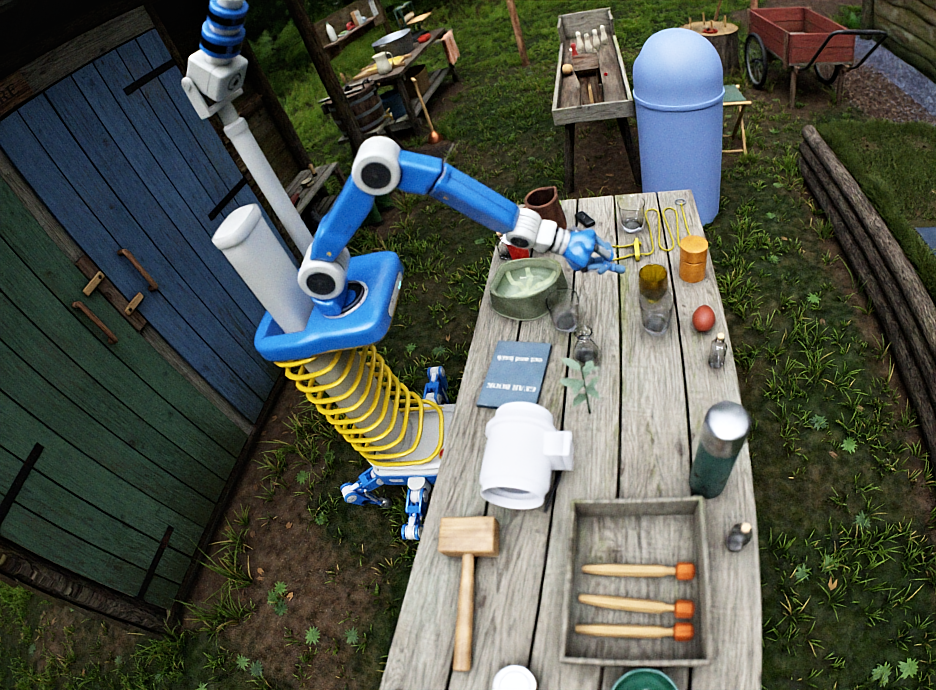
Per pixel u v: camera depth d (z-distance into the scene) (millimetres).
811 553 1192
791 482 1377
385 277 1189
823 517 1251
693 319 1079
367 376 1459
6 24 1017
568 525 880
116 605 1388
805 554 1199
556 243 1007
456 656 739
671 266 1274
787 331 1783
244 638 1563
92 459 1514
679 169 2154
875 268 1607
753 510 769
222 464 1995
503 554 879
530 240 1000
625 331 1170
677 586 722
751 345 1805
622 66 2612
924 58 2773
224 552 1818
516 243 1030
